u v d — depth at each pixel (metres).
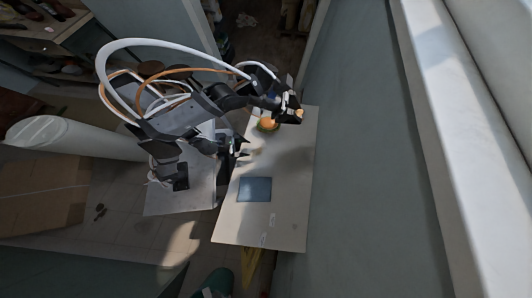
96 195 1.222
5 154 1.327
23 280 0.750
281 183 0.607
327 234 0.393
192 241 1.121
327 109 0.631
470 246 0.117
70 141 0.774
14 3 0.964
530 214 0.126
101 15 1.112
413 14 0.249
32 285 0.729
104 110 1.545
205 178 0.630
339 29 0.719
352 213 0.307
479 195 0.131
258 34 2.170
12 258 0.888
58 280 0.775
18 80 1.534
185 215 1.190
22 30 0.961
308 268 0.466
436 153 0.155
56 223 1.048
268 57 1.979
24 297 0.666
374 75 0.337
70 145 0.786
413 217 0.185
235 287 1.025
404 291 0.176
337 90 0.559
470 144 0.152
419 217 0.178
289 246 0.520
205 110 0.276
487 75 0.190
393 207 0.216
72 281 0.780
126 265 1.006
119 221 1.155
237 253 1.103
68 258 1.005
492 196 0.131
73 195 1.131
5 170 1.177
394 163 0.231
